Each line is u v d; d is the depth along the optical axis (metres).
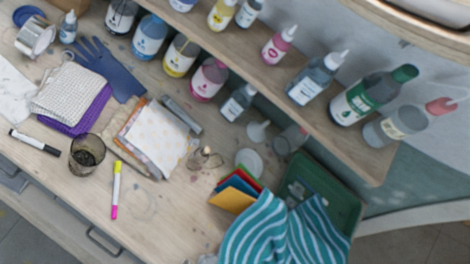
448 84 0.658
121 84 1.147
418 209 0.943
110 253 1.153
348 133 0.817
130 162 1.074
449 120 0.758
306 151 1.106
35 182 1.224
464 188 0.846
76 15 1.197
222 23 0.851
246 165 1.085
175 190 1.067
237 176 0.943
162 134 1.070
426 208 0.927
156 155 1.055
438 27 0.581
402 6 0.584
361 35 0.742
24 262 1.854
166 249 1.023
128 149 1.071
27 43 1.095
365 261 1.838
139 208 1.053
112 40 1.197
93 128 1.115
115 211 1.037
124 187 1.069
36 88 1.145
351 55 0.788
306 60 0.873
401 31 0.585
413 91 0.755
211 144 1.105
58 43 1.191
